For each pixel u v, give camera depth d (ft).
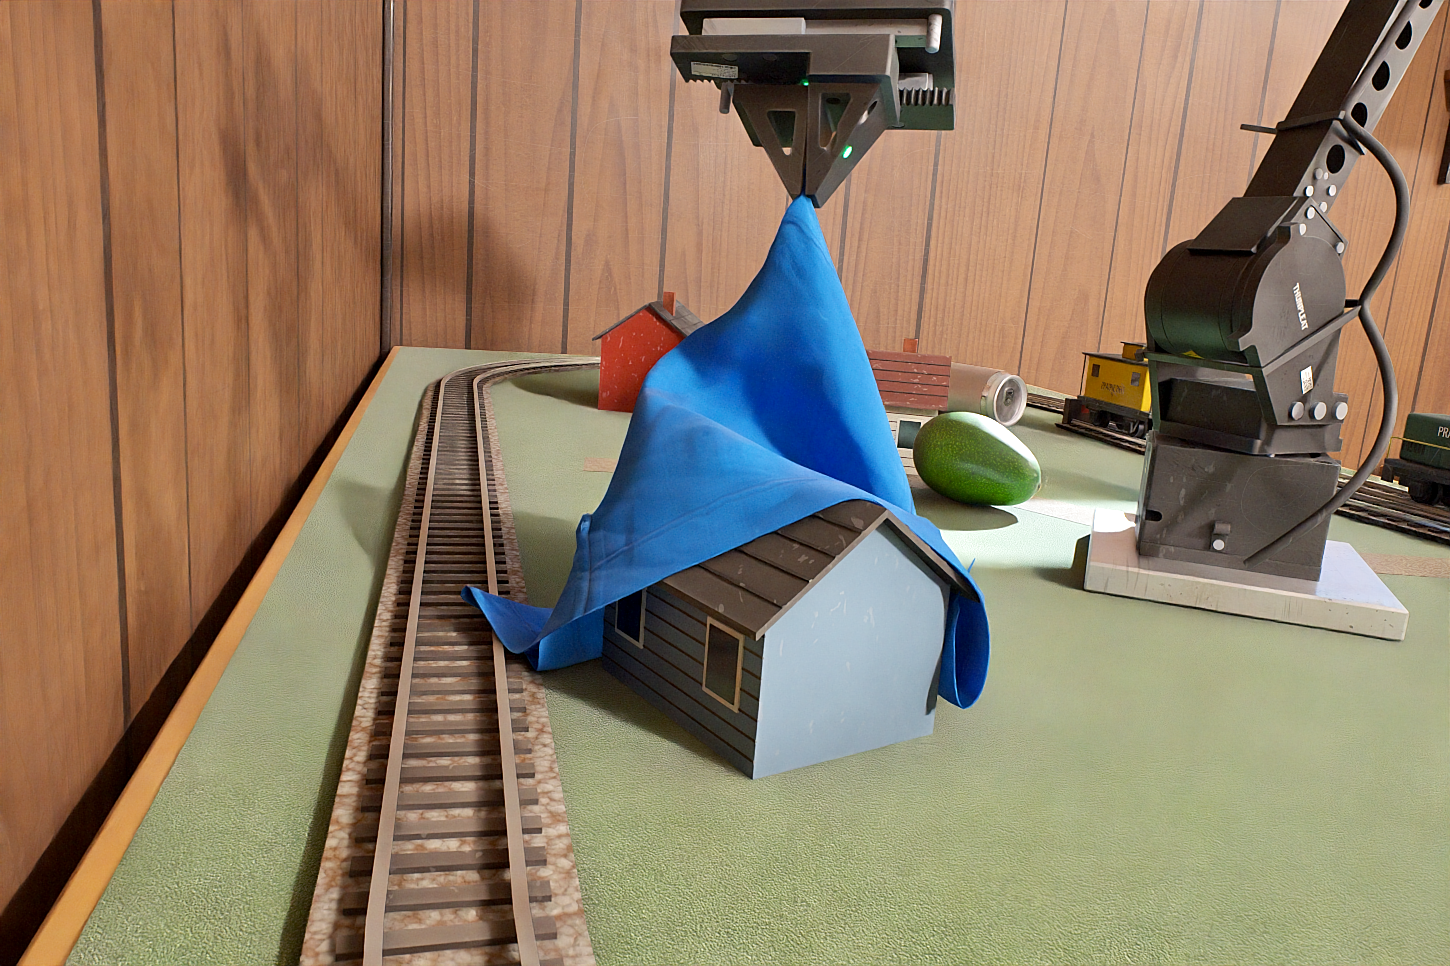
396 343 5.579
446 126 5.407
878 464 1.515
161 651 1.500
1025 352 6.363
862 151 1.457
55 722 1.104
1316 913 1.029
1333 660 1.751
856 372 1.485
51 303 1.067
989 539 2.384
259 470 2.215
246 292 2.039
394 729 1.181
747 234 5.854
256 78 2.089
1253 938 0.982
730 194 5.788
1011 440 2.636
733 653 1.222
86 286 1.166
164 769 1.146
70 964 0.838
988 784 1.241
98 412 1.214
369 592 1.744
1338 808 1.244
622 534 1.383
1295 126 2.019
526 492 2.513
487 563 1.806
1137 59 6.124
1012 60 5.967
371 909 0.866
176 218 1.527
